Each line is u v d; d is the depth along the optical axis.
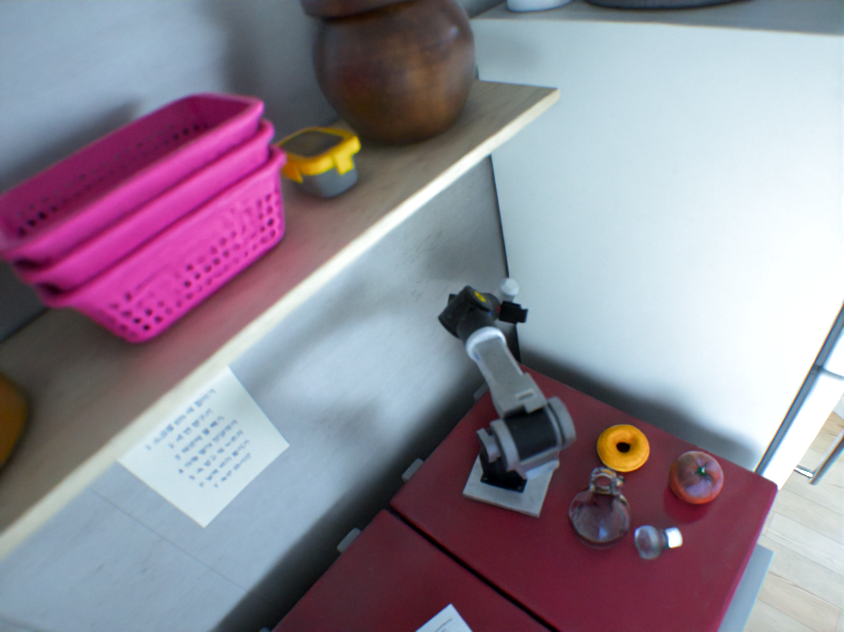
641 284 0.922
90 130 0.490
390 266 0.931
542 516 0.935
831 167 0.577
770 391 0.874
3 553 0.320
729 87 0.598
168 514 0.738
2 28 0.404
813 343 0.752
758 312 0.787
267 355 0.786
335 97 0.556
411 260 0.970
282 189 0.594
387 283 0.942
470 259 1.119
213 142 0.384
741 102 0.600
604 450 0.967
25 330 0.498
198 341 0.421
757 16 0.567
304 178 0.602
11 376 0.444
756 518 0.843
